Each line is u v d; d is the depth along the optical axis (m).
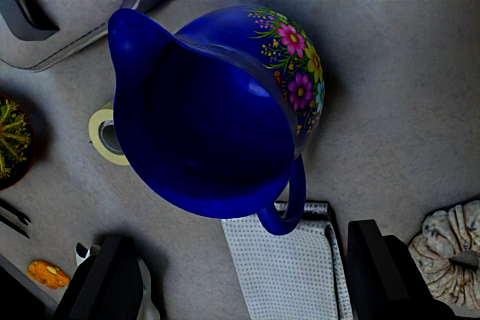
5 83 0.419
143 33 0.202
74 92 0.391
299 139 0.228
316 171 0.347
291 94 0.214
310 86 0.227
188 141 0.289
